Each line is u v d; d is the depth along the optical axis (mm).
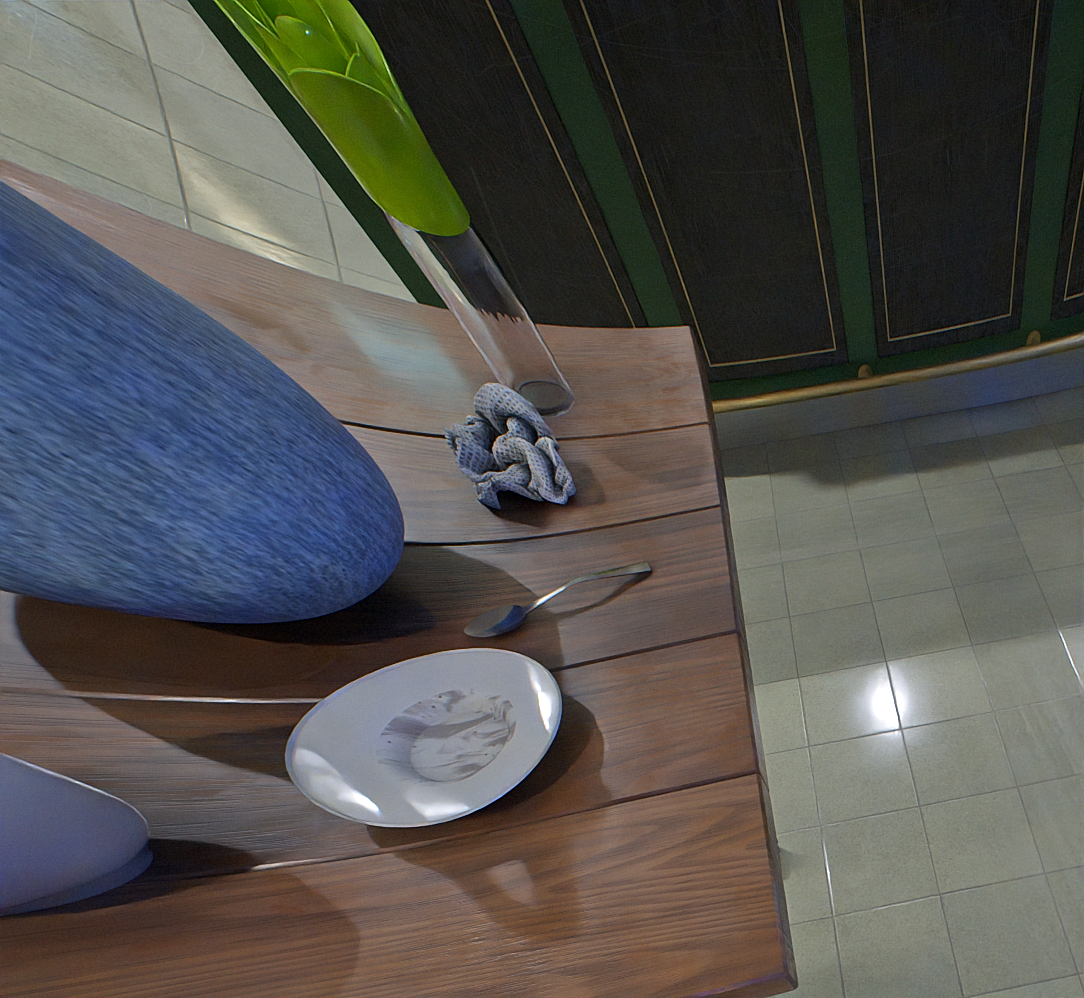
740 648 469
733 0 1452
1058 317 1796
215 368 433
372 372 616
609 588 505
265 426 431
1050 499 1719
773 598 1594
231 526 416
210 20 1506
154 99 2285
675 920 370
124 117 2240
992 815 1276
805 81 1494
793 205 1567
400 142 526
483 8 1456
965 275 1690
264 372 452
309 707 455
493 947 367
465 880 389
